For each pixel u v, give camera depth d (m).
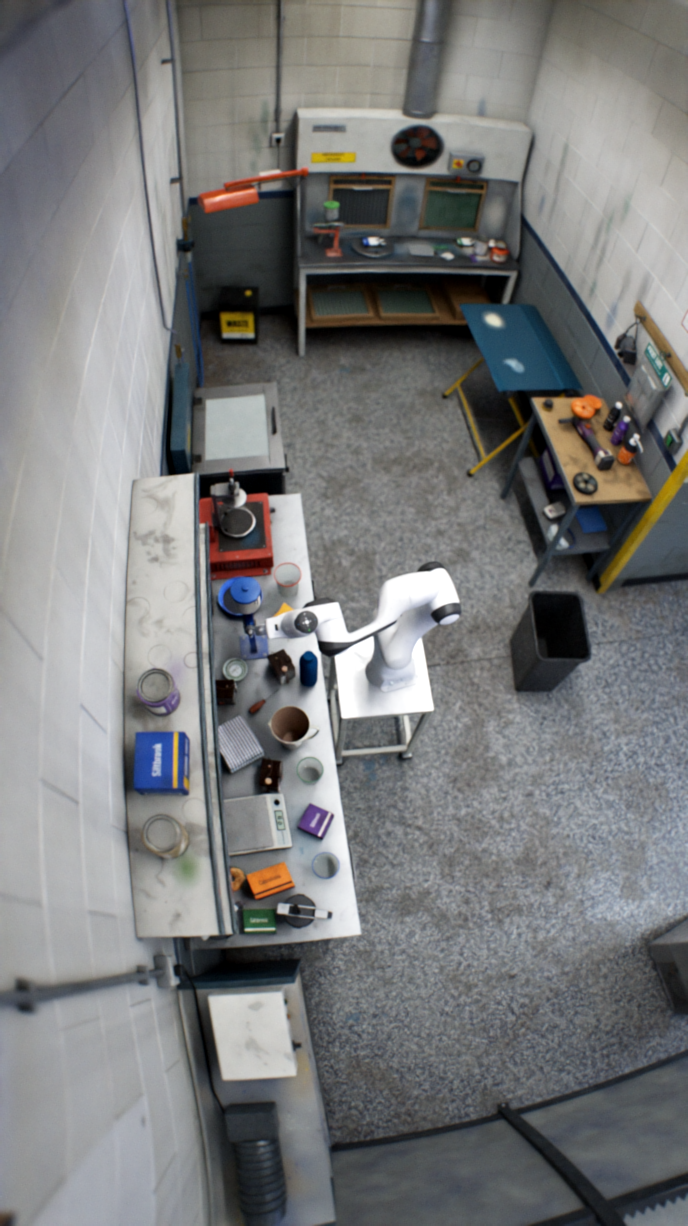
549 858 3.033
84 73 1.175
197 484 2.018
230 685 2.367
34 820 0.908
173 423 2.816
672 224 2.507
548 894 2.935
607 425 3.340
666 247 2.608
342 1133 2.224
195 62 3.003
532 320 3.935
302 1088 1.453
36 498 1.101
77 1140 0.689
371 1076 2.402
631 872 3.001
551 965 2.738
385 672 2.532
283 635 2.017
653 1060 2.435
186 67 3.021
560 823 3.132
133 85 1.750
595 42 2.599
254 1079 1.456
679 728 3.443
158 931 1.352
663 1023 2.544
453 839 3.064
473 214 4.243
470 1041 2.520
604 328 3.367
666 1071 2.252
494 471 4.308
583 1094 2.274
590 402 3.400
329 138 3.505
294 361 4.729
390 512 4.059
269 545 2.691
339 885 2.101
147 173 2.230
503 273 4.303
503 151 3.699
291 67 3.161
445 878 2.959
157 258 2.626
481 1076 2.416
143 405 2.287
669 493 3.001
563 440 3.300
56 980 0.807
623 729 3.423
